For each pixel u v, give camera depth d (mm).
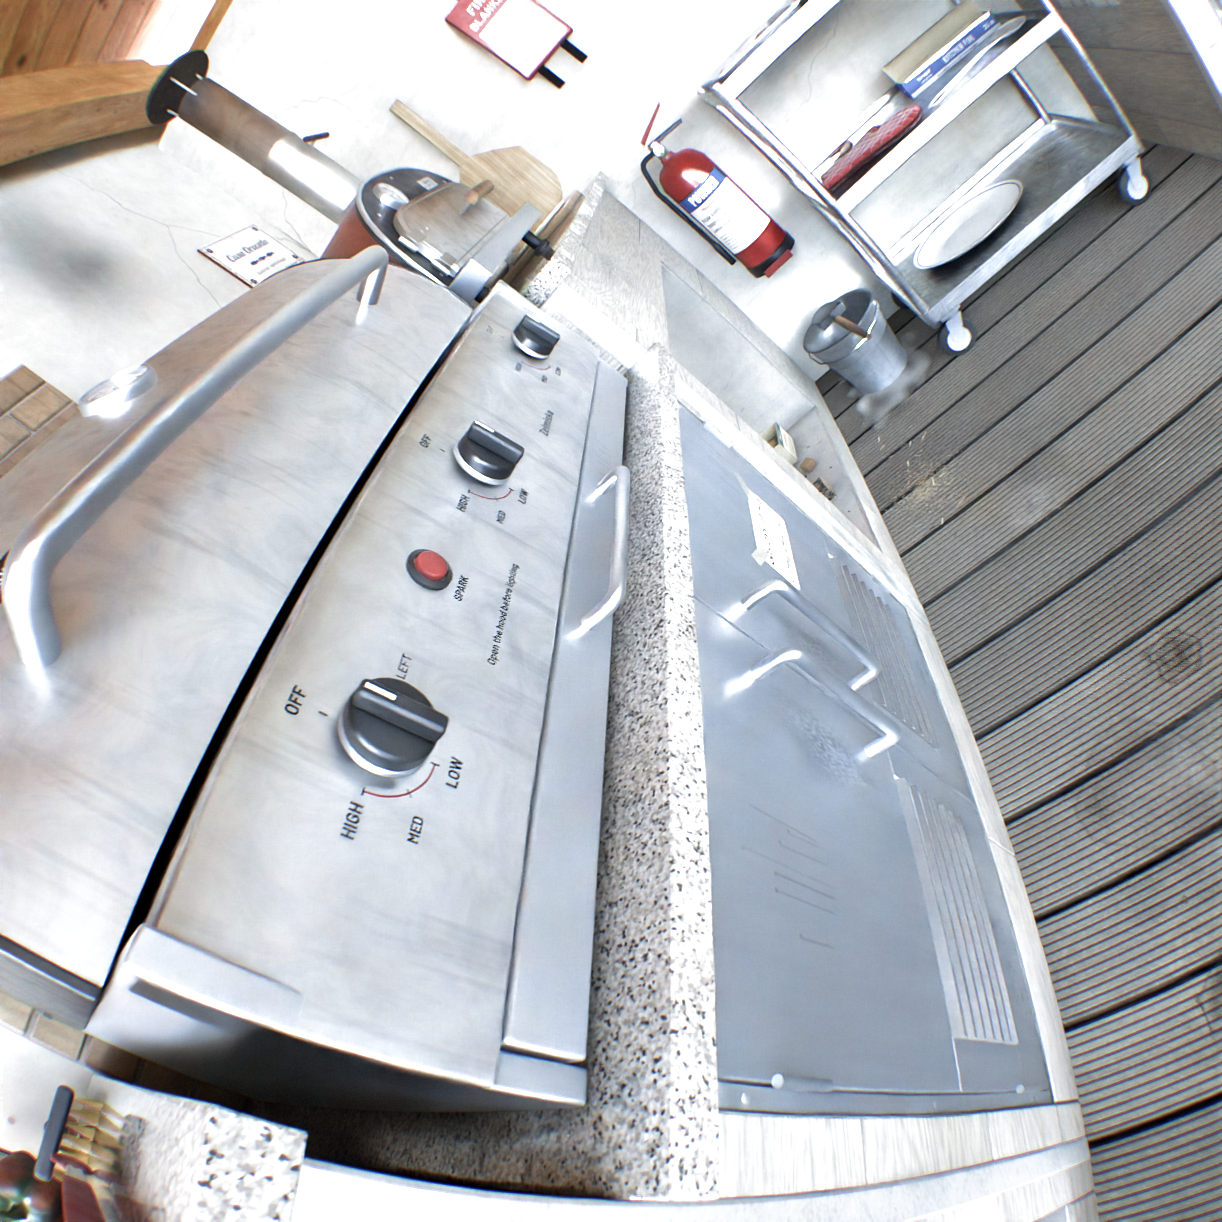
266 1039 225
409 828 299
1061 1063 557
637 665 464
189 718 309
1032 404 1222
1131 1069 513
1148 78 996
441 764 333
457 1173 294
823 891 457
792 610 729
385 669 350
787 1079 310
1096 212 1295
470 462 487
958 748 883
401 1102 321
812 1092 328
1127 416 1003
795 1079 313
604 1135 248
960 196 1570
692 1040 264
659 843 343
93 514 278
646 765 392
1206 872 577
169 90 873
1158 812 670
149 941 193
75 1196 167
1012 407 1264
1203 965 520
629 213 1657
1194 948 539
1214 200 978
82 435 414
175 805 279
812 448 1627
